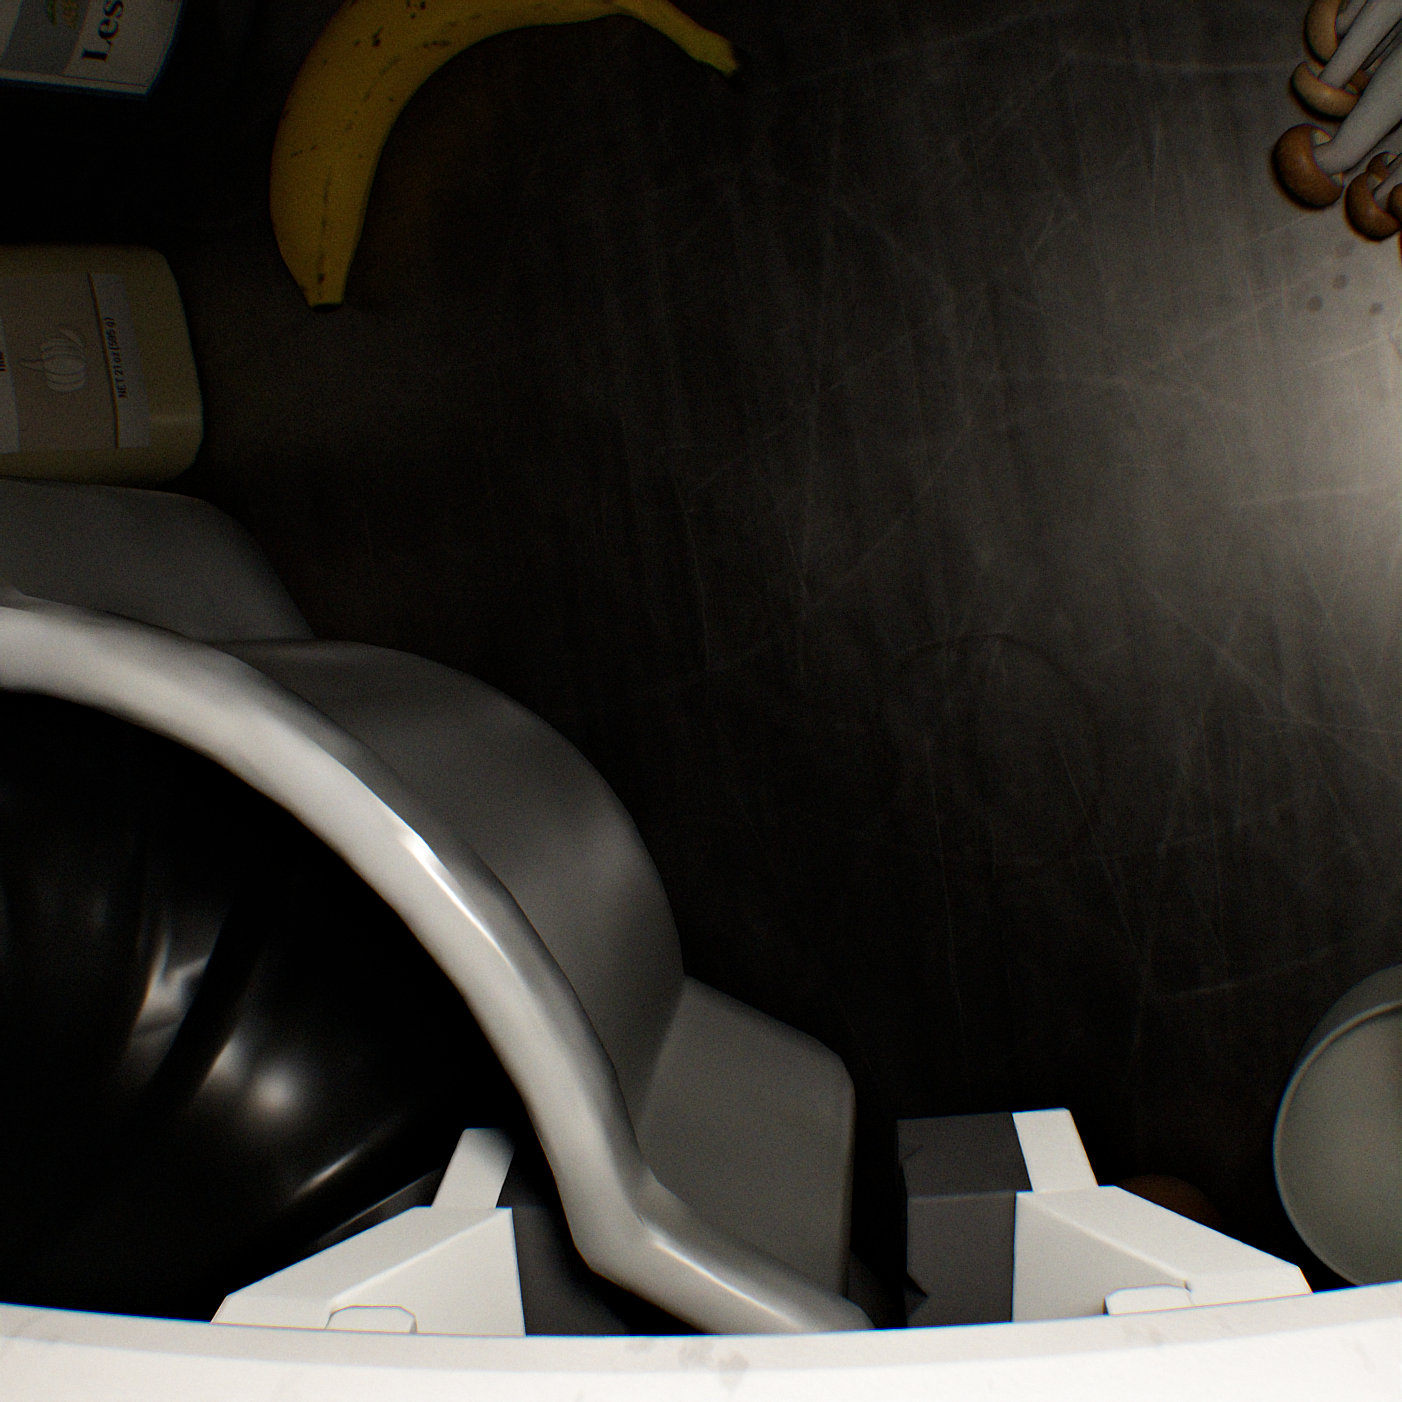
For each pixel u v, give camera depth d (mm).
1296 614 383
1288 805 391
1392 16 305
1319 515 376
